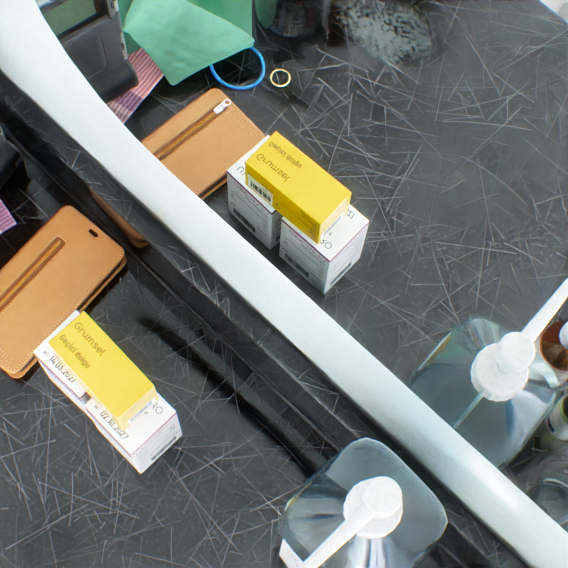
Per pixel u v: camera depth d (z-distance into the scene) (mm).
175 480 989
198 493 985
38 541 967
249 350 985
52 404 1011
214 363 1027
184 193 869
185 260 971
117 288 1051
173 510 980
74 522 974
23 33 887
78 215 1054
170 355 1029
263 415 1011
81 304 1027
